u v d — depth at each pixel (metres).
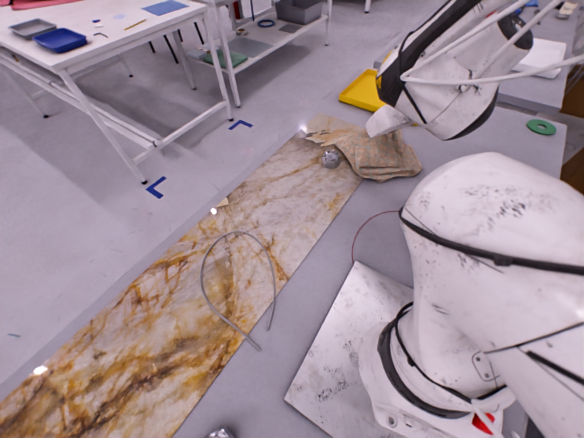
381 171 0.676
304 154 0.762
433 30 0.311
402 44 0.359
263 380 0.432
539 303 0.129
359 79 0.999
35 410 0.415
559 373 0.123
